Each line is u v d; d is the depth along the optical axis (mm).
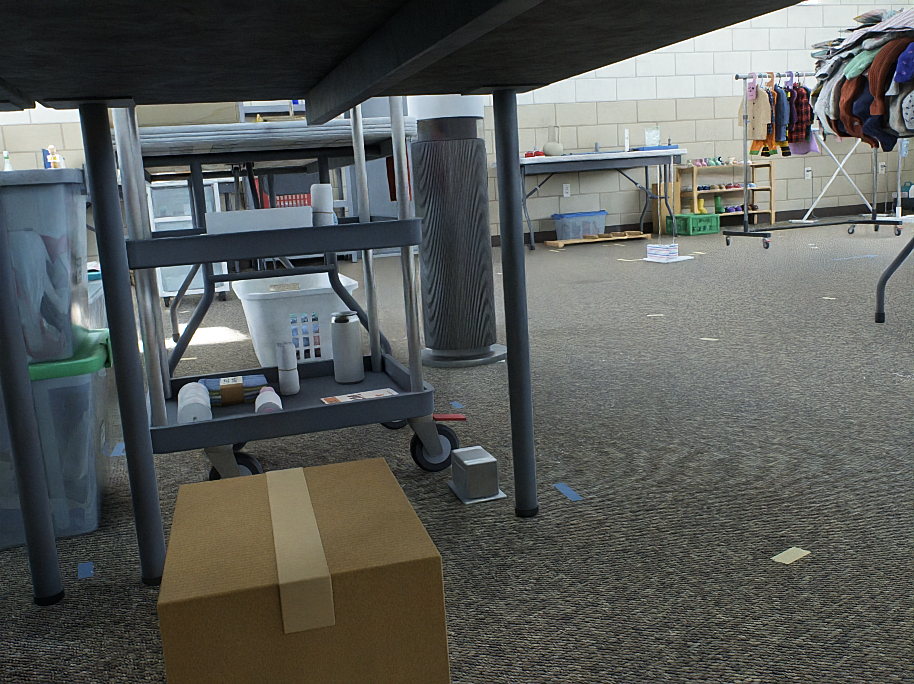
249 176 2567
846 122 2421
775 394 2174
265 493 1036
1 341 1205
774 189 8168
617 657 1038
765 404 2090
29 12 647
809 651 1025
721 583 1206
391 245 1616
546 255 6554
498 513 1514
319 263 7219
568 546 1359
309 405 1782
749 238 6866
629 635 1086
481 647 1081
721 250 6030
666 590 1196
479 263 2752
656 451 1792
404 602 826
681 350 2779
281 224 1648
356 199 7338
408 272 1653
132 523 1583
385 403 1657
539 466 1747
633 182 7634
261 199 4913
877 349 2606
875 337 2781
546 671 1019
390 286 5161
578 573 1265
